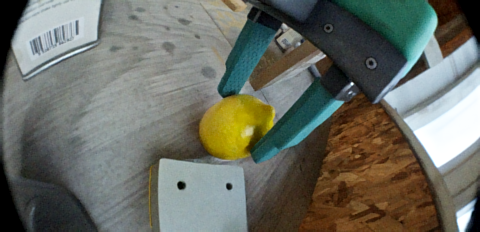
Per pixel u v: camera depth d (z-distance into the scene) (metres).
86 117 0.081
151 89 0.136
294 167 0.253
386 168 0.181
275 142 0.087
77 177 0.060
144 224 0.084
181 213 0.074
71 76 0.073
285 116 0.081
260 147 0.097
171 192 0.076
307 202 0.243
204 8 0.271
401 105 0.373
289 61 0.206
